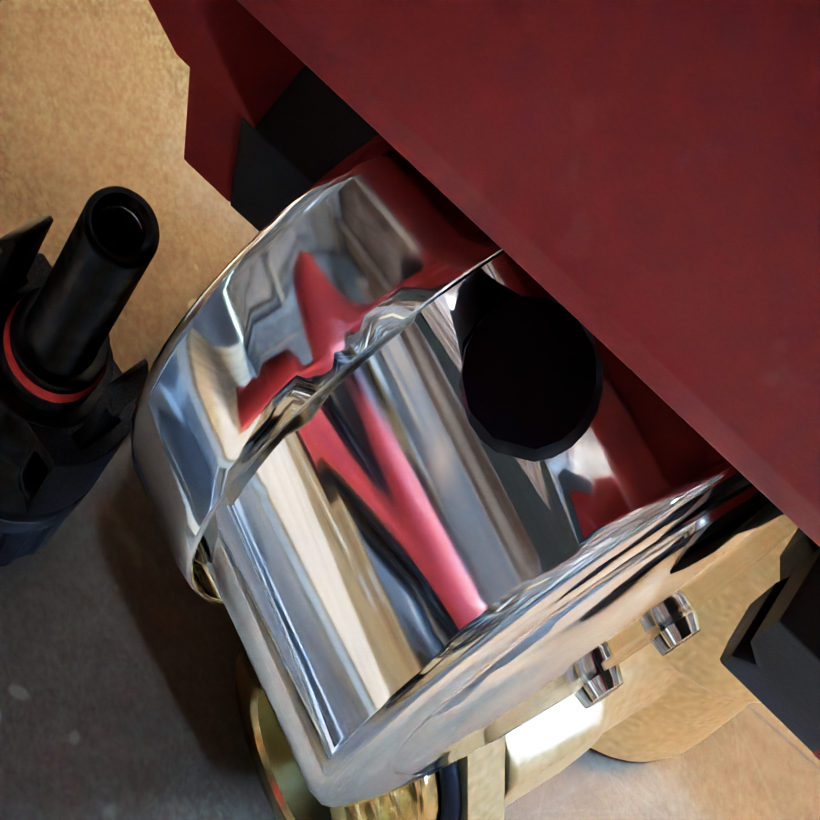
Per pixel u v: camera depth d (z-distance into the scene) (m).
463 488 0.124
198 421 0.133
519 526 0.123
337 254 0.126
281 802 0.204
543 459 0.123
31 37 0.229
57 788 0.199
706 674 0.203
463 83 0.093
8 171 0.221
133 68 0.234
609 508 0.122
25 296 0.176
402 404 0.126
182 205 0.231
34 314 0.172
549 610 0.125
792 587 0.140
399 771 0.145
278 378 0.128
